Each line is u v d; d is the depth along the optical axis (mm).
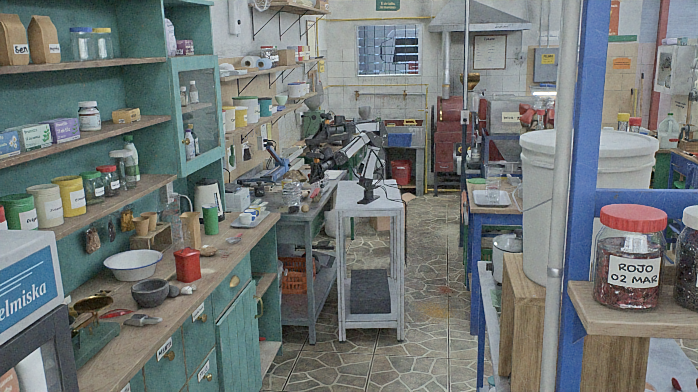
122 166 2747
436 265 5040
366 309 3820
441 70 7485
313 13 5929
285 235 3635
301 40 6271
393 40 13539
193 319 2311
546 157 1376
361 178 3548
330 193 4084
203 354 2420
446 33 6907
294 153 5106
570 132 814
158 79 2722
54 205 2027
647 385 1723
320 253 4812
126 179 2696
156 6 2640
